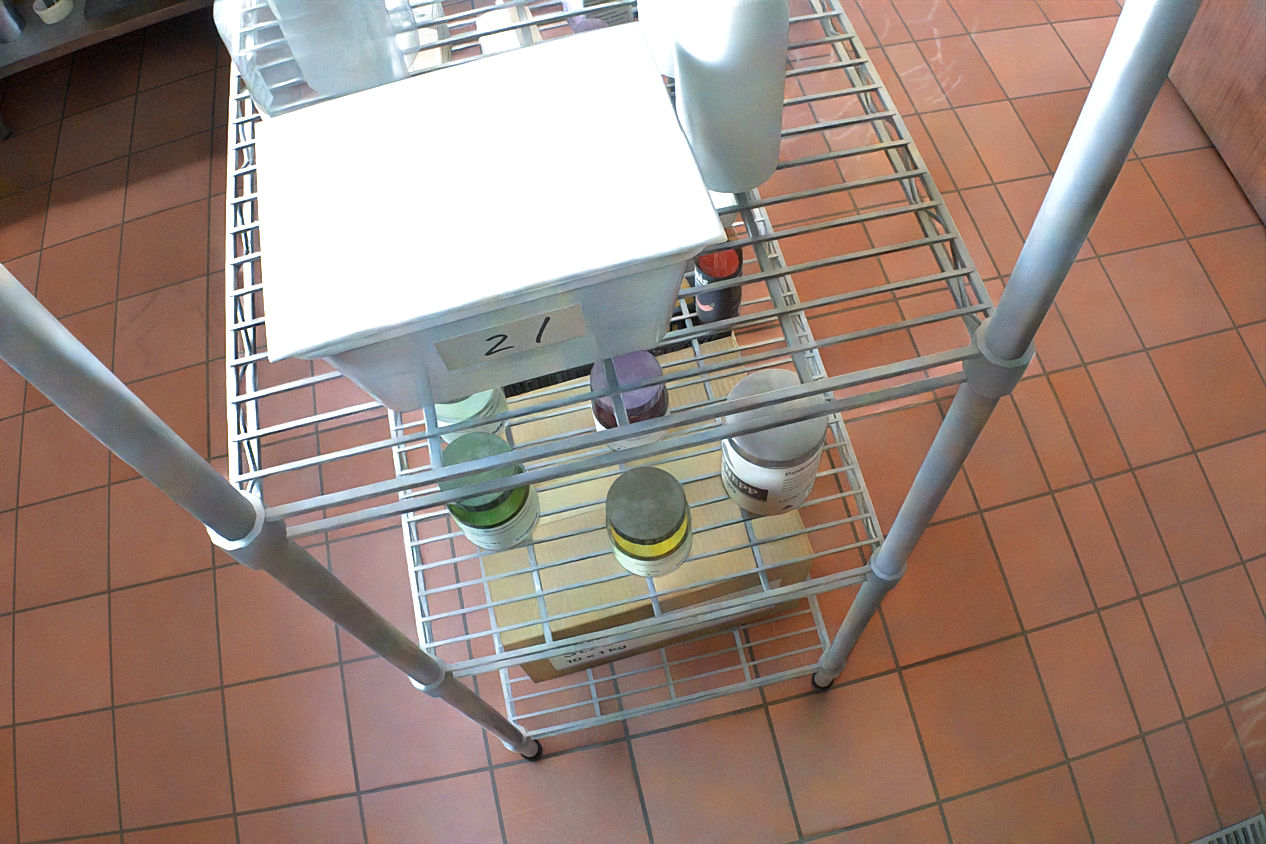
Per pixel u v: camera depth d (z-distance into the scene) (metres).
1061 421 1.511
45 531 1.553
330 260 0.422
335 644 1.438
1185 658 1.330
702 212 0.418
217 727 1.391
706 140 0.525
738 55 0.463
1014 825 1.255
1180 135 1.755
